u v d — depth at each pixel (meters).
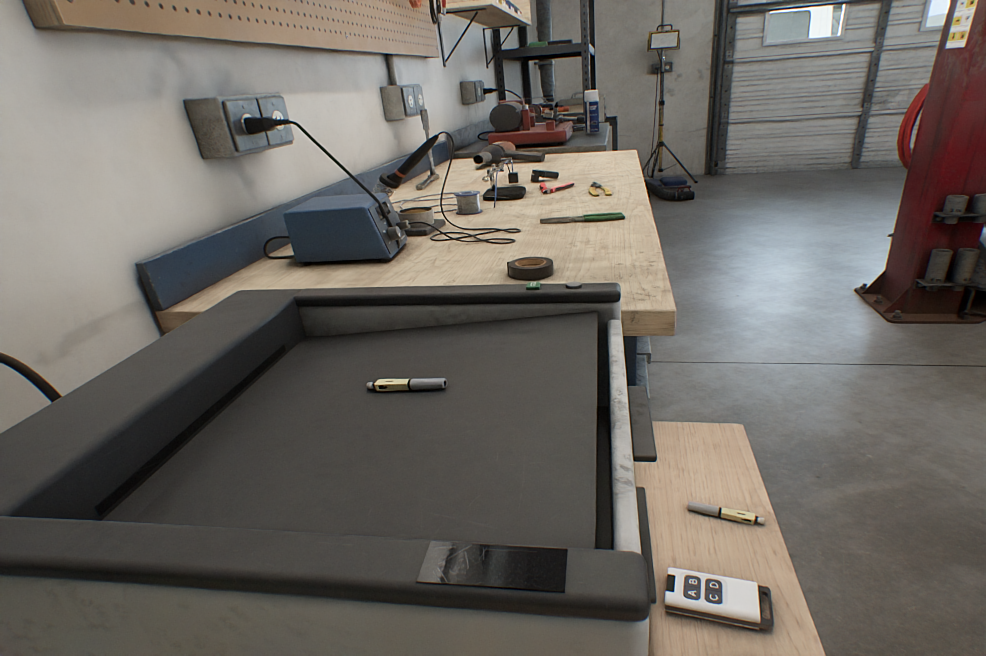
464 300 0.540
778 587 0.450
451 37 2.252
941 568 1.269
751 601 0.425
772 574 0.462
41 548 0.262
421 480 0.333
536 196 1.350
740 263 3.288
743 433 0.640
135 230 0.771
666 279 0.757
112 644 0.276
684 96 5.706
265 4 0.991
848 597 1.216
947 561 1.285
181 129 0.853
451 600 0.224
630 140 5.990
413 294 0.548
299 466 0.367
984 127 2.096
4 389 0.607
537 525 0.283
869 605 1.196
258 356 0.505
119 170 0.747
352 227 0.899
